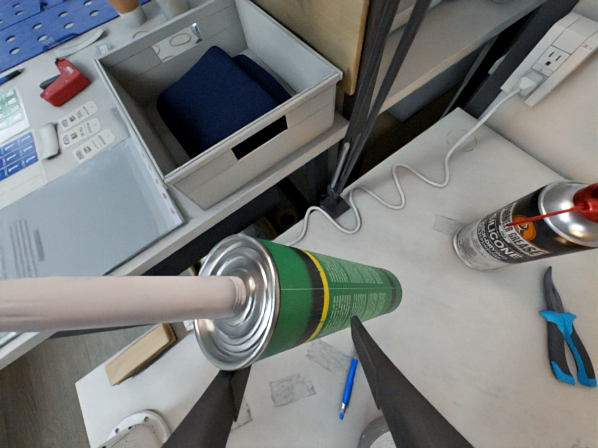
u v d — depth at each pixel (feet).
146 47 1.393
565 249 0.931
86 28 2.093
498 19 1.639
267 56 1.574
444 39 1.615
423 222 1.606
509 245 1.115
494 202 1.611
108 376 1.330
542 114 1.562
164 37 1.409
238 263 0.309
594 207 0.786
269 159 1.283
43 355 3.895
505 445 1.145
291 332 0.271
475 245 1.327
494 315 1.357
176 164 1.388
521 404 1.197
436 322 1.372
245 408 1.303
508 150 1.752
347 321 0.421
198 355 1.427
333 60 1.175
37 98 1.800
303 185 3.628
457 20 1.676
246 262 0.300
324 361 1.352
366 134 0.847
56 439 3.429
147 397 1.368
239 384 0.300
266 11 1.416
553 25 1.174
